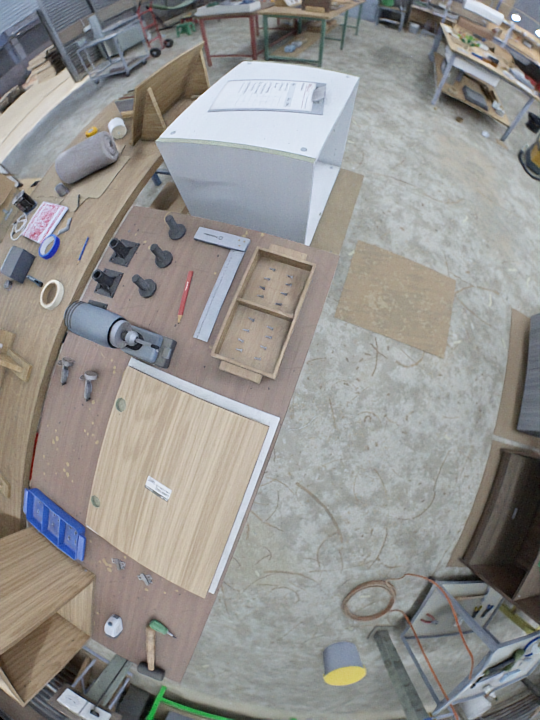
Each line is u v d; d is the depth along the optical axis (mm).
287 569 1225
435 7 1946
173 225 656
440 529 1255
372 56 2226
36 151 1940
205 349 643
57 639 323
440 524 1262
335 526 1277
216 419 567
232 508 521
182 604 510
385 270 1543
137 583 518
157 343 567
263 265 679
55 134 1983
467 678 391
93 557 526
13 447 598
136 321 657
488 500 1262
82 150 662
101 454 569
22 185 1675
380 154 1750
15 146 2059
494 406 1392
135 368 628
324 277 678
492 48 1352
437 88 1762
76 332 394
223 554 545
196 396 618
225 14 1339
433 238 1601
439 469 1329
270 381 630
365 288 1519
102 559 527
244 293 664
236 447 550
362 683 971
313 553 1246
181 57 584
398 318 1487
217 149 546
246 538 1263
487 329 1484
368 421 1386
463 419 1381
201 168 630
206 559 496
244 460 543
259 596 1184
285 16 1349
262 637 1110
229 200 751
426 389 1416
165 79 632
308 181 581
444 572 1190
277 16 1359
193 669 1006
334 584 1201
